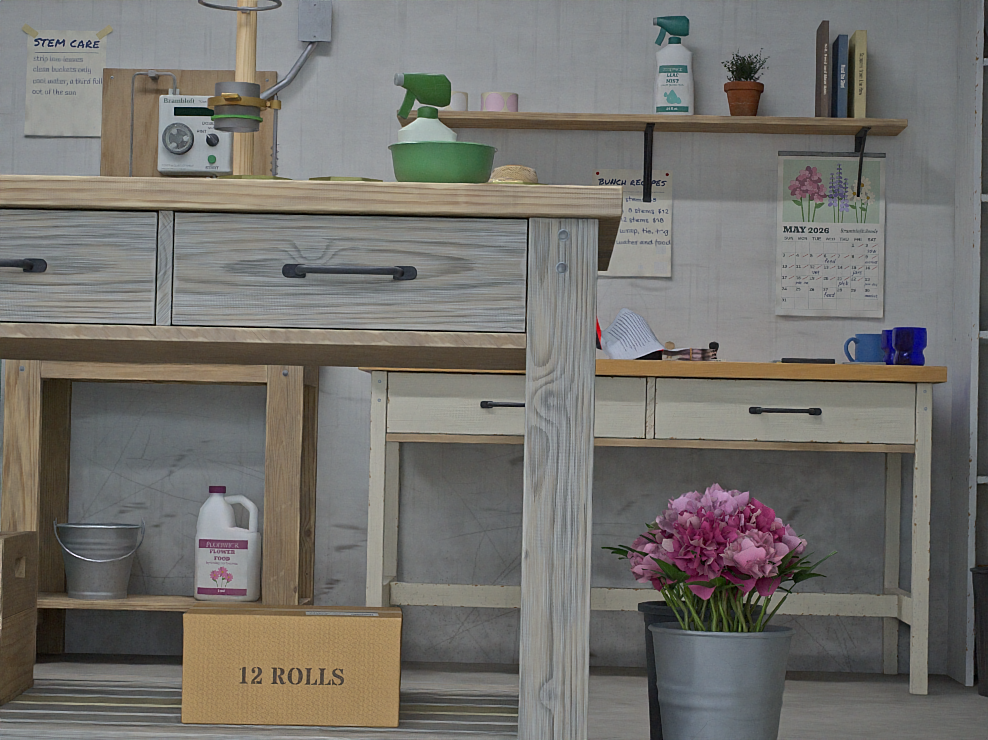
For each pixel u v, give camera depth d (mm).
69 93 6639
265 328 3231
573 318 3216
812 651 6543
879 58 6586
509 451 6582
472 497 6581
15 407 6209
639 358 6195
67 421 6574
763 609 3340
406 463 6589
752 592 3398
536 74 6611
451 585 6268
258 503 6597
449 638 6571
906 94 6581
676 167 6592
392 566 6537
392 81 6621
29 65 6645
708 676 3301
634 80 6603
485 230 3226
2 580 3580
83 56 6642
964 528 6279
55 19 6652
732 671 3297
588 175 6598
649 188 6586
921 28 6585
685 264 6584
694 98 6596
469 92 6614
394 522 6541
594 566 6566
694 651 3306
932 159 6573
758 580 3338
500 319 3222
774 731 3346
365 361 3874
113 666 6228
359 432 6595
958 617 6343
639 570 3328
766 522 3320
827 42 6406
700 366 5973
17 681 3729
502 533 6576
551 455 3211
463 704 3758
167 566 6598
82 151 6639
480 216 3238
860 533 6549
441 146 3328
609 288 6587
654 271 6576
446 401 6021
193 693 3417
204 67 6637
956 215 6515
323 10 6582
